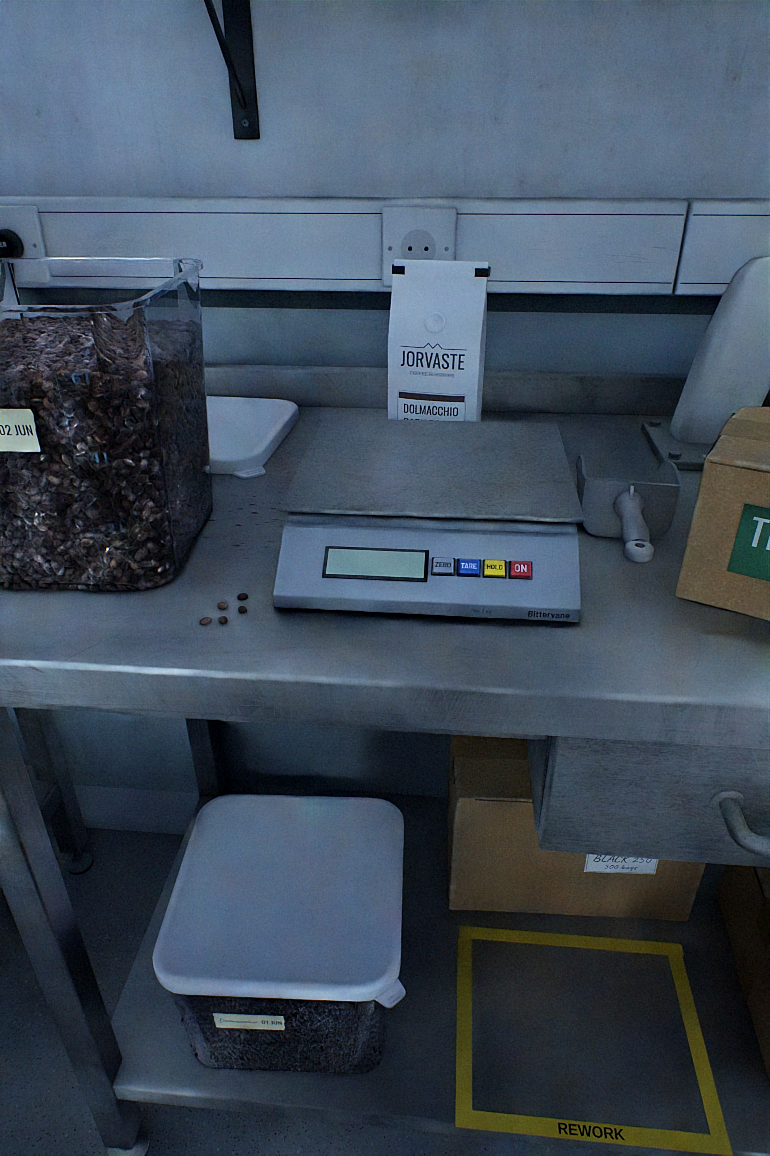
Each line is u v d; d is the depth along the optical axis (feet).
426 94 2.831
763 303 2.413
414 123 2.882
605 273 2.948
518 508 1.988
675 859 2.035
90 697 1.819
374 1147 3.520
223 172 3.029
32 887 2.474
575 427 3.136
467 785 3.491
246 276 3.081
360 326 3.282
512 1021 3.356
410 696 1.725
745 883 3.513
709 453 1.826
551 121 2.837
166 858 4.910
